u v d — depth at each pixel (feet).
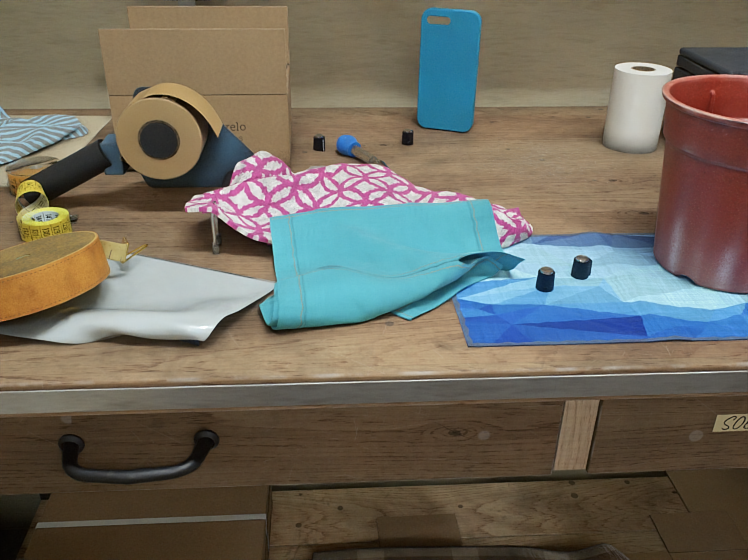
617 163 3.103
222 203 2.417
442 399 1.829
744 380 1.861
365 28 3.612
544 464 2.134
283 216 2.350
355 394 1.804
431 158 3.126
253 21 3.175
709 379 1.852
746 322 2.005
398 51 3.676
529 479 5.165
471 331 1.948
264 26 3.189
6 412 1.763
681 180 2.092
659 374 1.834
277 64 2.780
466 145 3.281
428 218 2.351
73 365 1.798
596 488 4.776
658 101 3.110
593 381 1.832
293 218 2.349
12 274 1.789
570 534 4.445
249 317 2.001
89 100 3.695
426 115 3.451
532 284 2.172
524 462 2.126
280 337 1.918
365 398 1.812
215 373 1.778
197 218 2.560
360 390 1.799
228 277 2.192
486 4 3.594
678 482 4.830
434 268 2.064
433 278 2.042
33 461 2.007
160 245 2.374
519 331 1.951
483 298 2.099
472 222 2.343
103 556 3.857
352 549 3.988
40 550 3.886
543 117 3.671
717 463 2.177
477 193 2.793
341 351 1.866
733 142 1.911
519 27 3.657
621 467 2.160
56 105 3.697
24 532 5.056
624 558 3.844
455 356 1.853
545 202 2.726
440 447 2.077
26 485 2.047
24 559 3.834
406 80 3.749
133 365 1.802
